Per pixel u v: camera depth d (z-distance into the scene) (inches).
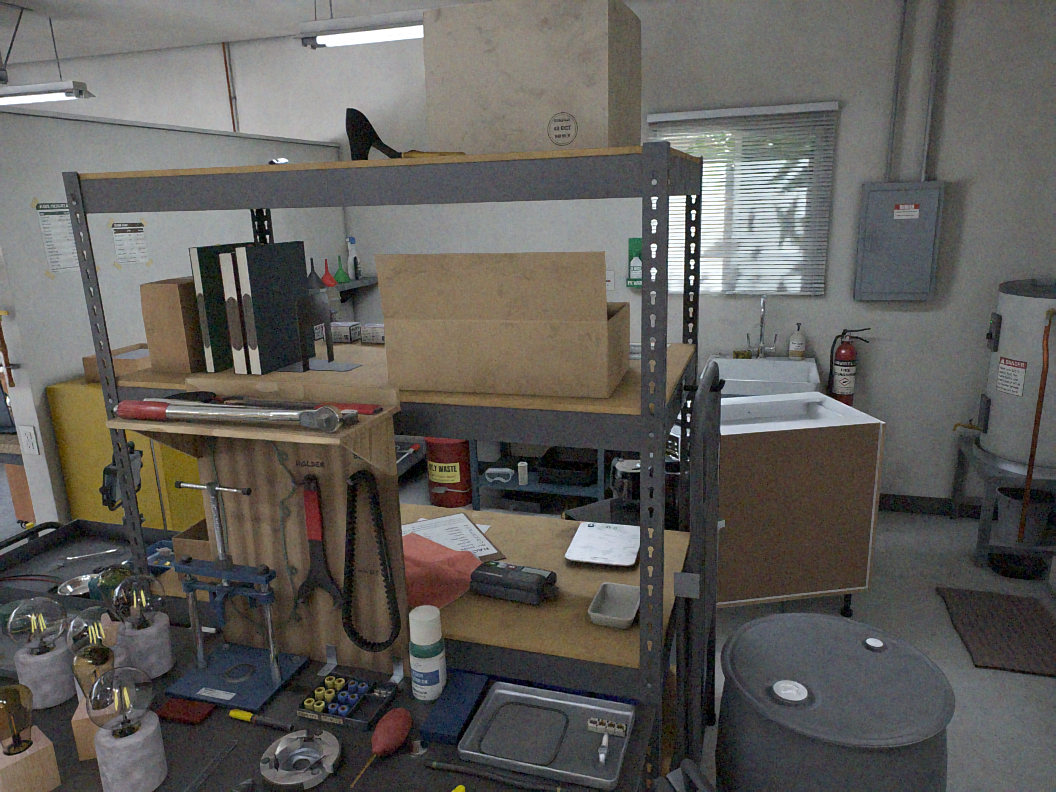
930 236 147.31
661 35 156.54
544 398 54.45
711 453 58.59
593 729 51.75
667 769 67.19
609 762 49.03
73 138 116.05
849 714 60.03
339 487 56.06
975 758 94.48
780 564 119.14
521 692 55.84
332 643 60.09
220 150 146.16
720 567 117.58
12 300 108.10
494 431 54.85
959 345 154.21
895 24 143.83
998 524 152.47
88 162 118.69
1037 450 134.92
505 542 76.53
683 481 76.46
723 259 162.78
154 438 54.53
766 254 160.09
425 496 183.00
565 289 52.37
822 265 157.39
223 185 56.56
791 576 120.00
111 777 46.92
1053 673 109.64
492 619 62.60
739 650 68.74
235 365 65.53
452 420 55.68
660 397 50.34
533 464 181.44
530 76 53.97
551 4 52.29
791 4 148.14
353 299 194.16
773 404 129.28
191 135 138.88
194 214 140.43
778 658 67.40
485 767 49.11
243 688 57.25
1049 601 129.04
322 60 180.41
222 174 56.35
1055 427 132.58
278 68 184.37
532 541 76.56
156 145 131.28
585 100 53.10
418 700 55.61
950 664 112.88
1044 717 101.37
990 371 142.48
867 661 66.62
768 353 166.01
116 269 124.52
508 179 49.85
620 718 53.09
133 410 50.56
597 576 69.10
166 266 134.60
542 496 180.63
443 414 55.78
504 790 47.17
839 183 153.39
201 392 57.11
